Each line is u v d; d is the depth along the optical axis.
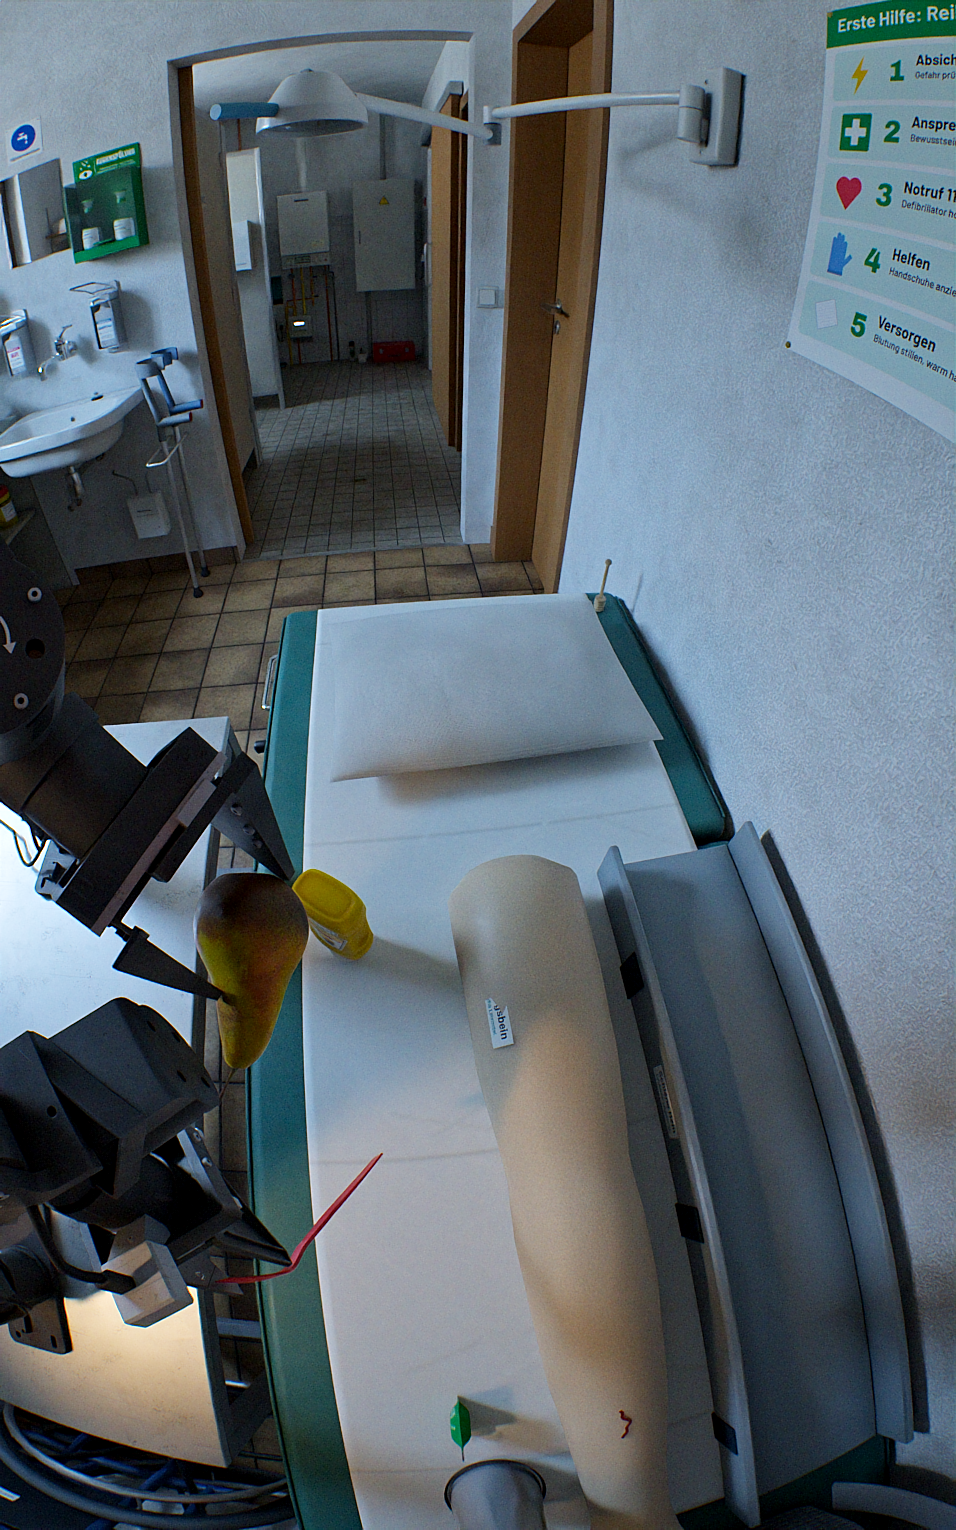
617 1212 0.308
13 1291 0.190
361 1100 0.465
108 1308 0.242
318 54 1.930
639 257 0.744
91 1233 0.170
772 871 0.570
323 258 4.061
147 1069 0.176
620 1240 0.288
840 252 0.351
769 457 0.560
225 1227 0.190
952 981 0.314
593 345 1.018
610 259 0.849
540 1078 0.388
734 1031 0.490
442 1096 0.470
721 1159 0.391
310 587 2.182
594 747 0.747
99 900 0.188
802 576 0.538
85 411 1.621
